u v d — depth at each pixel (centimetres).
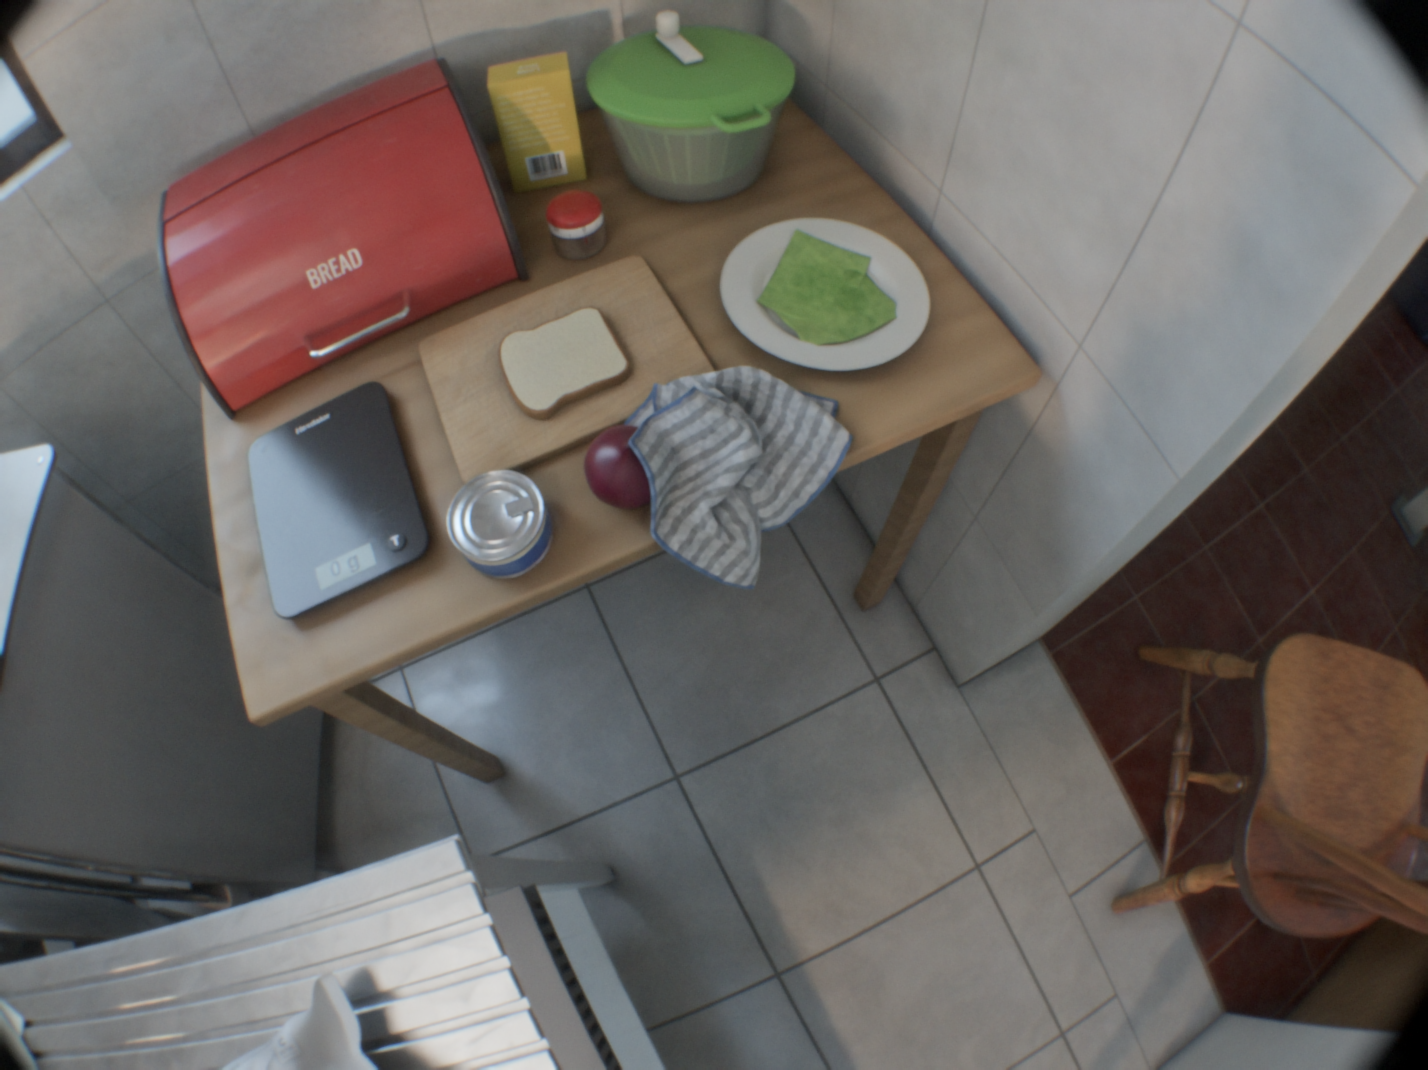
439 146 68.6
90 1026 39.1
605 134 91.5
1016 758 129.6
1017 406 84.6
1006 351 75.0
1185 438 59.9
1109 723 131.1
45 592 59.5
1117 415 68.2
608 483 63.6
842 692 136.2
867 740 132.4
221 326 66.8
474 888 46.8
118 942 43.0
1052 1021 108.0
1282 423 159.2
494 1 73.7
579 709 136.1
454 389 73.0
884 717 134.0
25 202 58.4
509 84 71.8
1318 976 102.3
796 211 83.9
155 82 58.5
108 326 82.0
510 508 64.1
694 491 66.2
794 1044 109.9
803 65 90.2
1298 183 36.0
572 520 68.0
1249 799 85.0
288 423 71.6
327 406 72.2
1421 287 164.7
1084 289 64.7
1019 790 127.1
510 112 75.4
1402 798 79.4
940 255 80.8
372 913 46.8
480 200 71.4
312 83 71.5
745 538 67.1
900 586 143.6
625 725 134.7
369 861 124.1
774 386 68.3
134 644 75.5
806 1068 107.9
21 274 65.6
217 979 42.7
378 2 66.5
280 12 60.8
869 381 73.5
